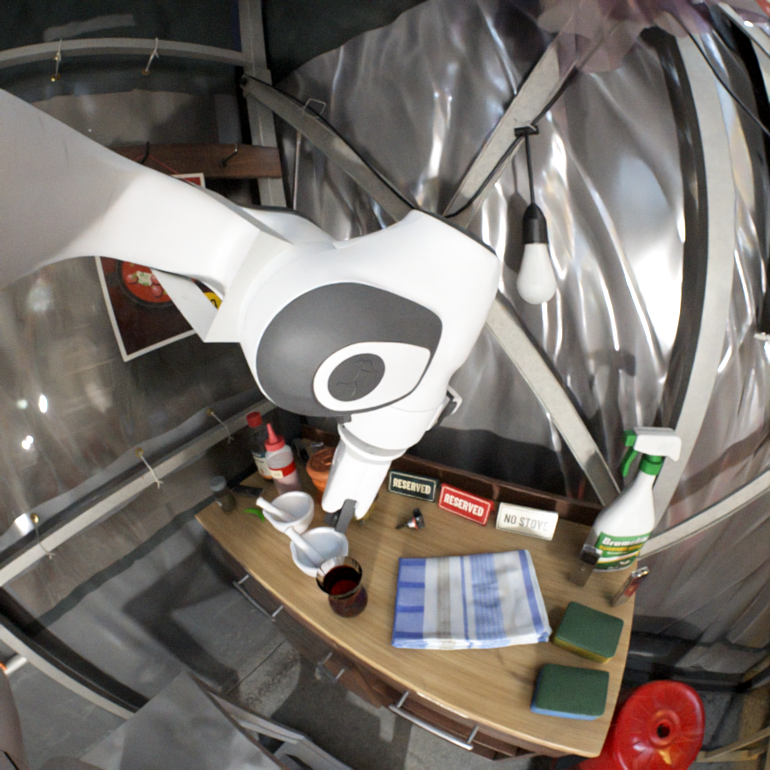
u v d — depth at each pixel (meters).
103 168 0.101
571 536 0.480
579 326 0.723
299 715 0.788
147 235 0.150
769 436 0.420
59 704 0.339
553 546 0.472
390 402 0.187
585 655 0.281
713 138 0.169
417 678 0.323
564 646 0.304
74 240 0.112
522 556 0.449
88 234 0.119
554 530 0.503
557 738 0.199
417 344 0.161
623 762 0.237
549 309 0.757
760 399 0.425
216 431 0.722
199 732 0.274
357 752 0.653
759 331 0.386
